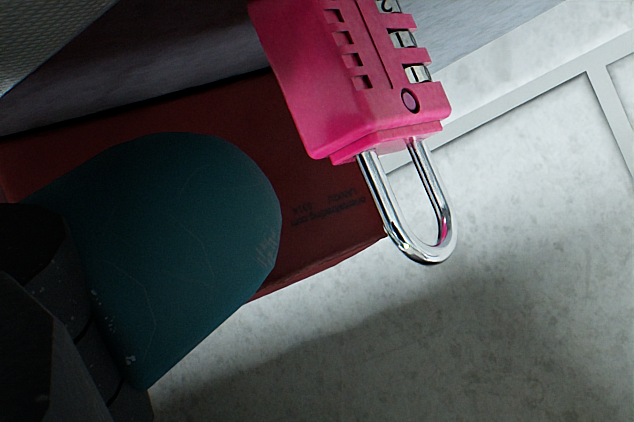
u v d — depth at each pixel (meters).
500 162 0.338
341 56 0.161
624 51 0.314
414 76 0.180
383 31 0.175
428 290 0.360
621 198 0.320
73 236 0.113
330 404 0.390
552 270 0.336
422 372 0.368
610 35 0.314
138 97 0.205
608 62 0.317
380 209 0.167
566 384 0.341
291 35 0.164
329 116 0.163
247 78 0.222
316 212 0.222
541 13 0.303
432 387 0.367
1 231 0.112
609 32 0.314
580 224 0.329
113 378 0.114
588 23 0.317
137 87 0.198
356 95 0.161
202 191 0.126
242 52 0.205
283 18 0.164
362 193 0.229
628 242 0.322
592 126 0.321
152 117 0.207
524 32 0.328
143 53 0.179
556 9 0.321
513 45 0.330
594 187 0.324
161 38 0.175
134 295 0.115
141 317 0.116
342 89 0.161
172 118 0.209
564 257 0.333
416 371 0.369
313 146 0.166
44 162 0.193
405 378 0.372
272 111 0.222
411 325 0.366
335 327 0.383
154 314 0.117
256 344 0.403
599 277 0.329
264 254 0.135
